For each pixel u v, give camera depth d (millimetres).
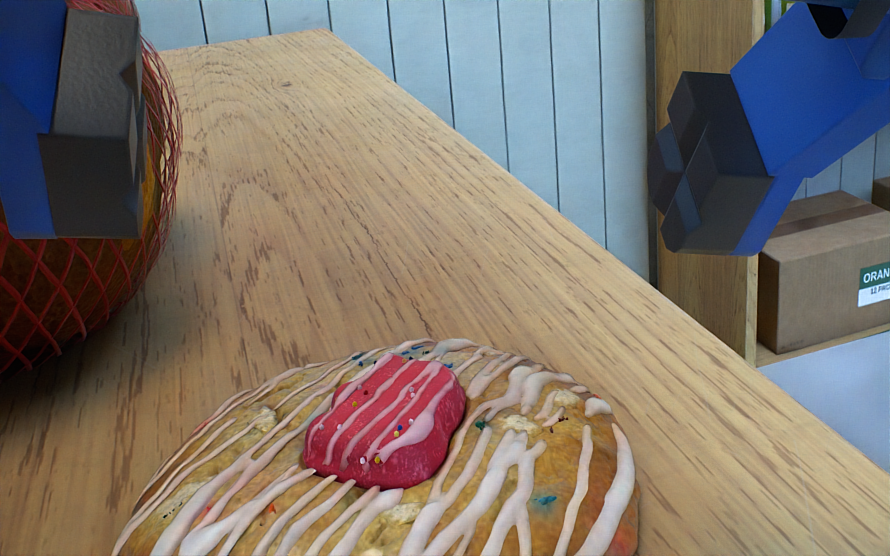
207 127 473
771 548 159
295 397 186
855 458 180
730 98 135
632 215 1754
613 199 1729
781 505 169
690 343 226
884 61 114
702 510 169
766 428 191
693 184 132
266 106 506
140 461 199
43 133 98
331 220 329
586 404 182
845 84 123
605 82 1656
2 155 99
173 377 232
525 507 151
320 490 156
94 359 245
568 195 1690
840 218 1725
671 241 139
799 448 184
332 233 317
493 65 1566
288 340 246
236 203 355
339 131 443
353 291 271
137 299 279
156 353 245
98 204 107
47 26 103
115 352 247
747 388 206
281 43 701
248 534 150
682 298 1737
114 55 107
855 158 1930
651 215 1784
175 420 213
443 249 295
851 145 126
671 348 225
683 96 136
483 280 271
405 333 244
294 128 456
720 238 136
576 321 242
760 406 199
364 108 483
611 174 1712
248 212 344
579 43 1615
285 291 275
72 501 188
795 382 452
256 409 185
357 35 1465
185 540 150
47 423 216
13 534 179
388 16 1482
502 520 149
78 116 101
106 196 106
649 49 1683
